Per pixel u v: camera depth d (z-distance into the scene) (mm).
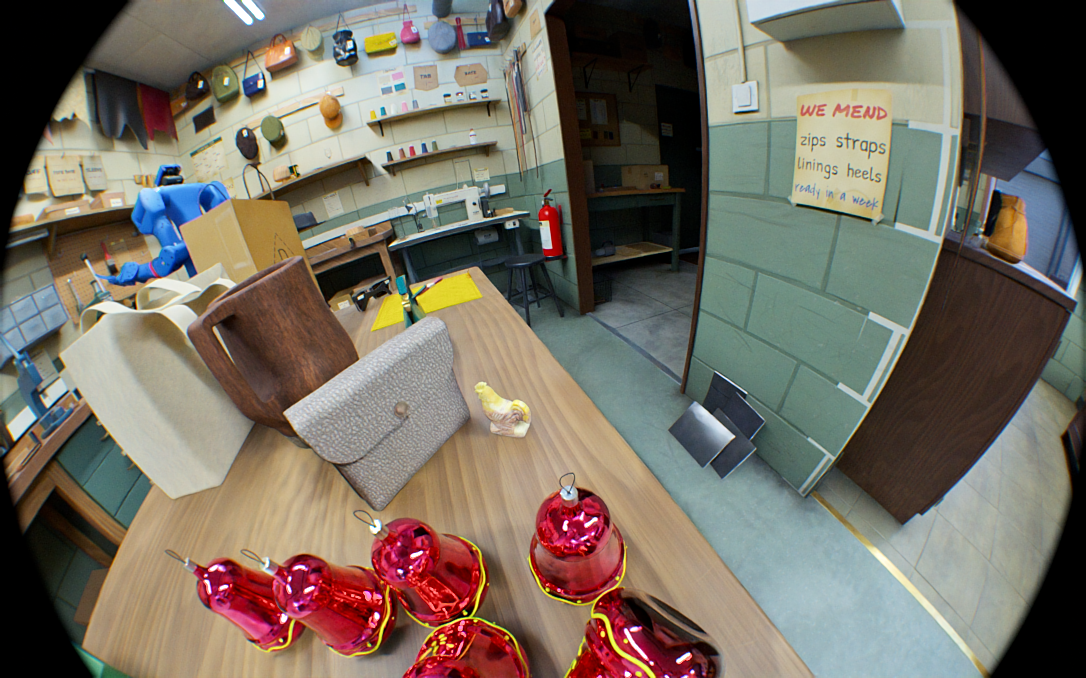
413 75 1584
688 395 1271
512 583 137
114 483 343
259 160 1420
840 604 420
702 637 61
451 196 1950
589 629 74
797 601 485
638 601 74
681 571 127
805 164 470
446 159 2053
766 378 827
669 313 2006
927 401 429
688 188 3062
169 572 105
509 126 2076
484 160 2165
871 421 625
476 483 200
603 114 2240
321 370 222
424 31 1398
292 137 1460
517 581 138
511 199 2426
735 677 74
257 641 77
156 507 160
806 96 376
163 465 158
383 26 1259
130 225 683
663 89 2271
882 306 415
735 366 952
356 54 1232
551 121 1530
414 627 115
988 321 229
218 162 1241
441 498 191
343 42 1134
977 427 272
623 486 182
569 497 96
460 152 2062
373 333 478
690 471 949
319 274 2090
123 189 574
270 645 81
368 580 117
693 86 2304
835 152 387
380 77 1495
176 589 95
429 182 2101
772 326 755
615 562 118
